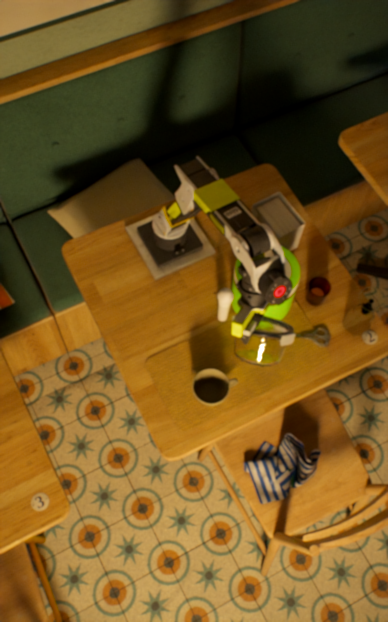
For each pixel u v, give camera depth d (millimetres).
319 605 2135
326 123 2425
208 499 2270
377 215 2827
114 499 2257
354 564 2195
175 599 2126
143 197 2121
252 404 1648
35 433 1593
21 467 1556
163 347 1707
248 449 1889
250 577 2164
